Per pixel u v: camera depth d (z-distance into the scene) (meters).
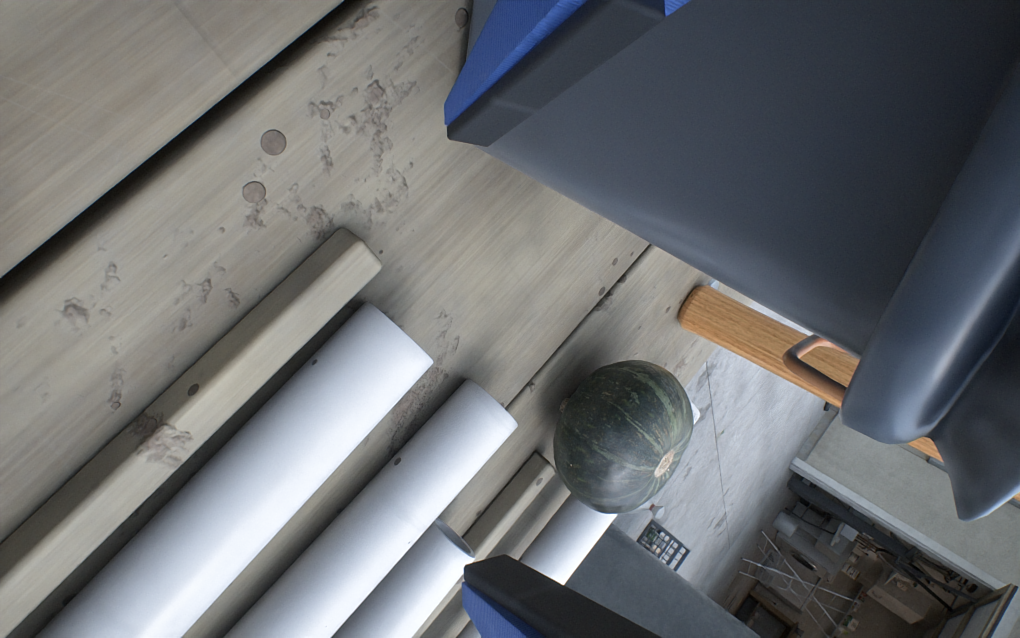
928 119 0.072
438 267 0.180
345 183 0.144
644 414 0.231
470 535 0.268
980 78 0.067
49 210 0.104
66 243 0.111
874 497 6.068
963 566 5.484
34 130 0.098
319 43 0.126
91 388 0.123
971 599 5.701
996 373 0.068
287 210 0.136
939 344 0.068
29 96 0.095
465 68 0.065
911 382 0.072
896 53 0.074
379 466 0.204
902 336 0.070
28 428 0.118
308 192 0.138
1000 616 4.858
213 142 0.119
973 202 0.062
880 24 0.075
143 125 0.108
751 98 0.090
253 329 0.135
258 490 0.139
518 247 0.203
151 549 0.134
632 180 0.111
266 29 0.116
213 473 0.140
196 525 0.135
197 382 0.132
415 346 0.152
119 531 0.143
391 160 0.150
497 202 0.185
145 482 0.129
